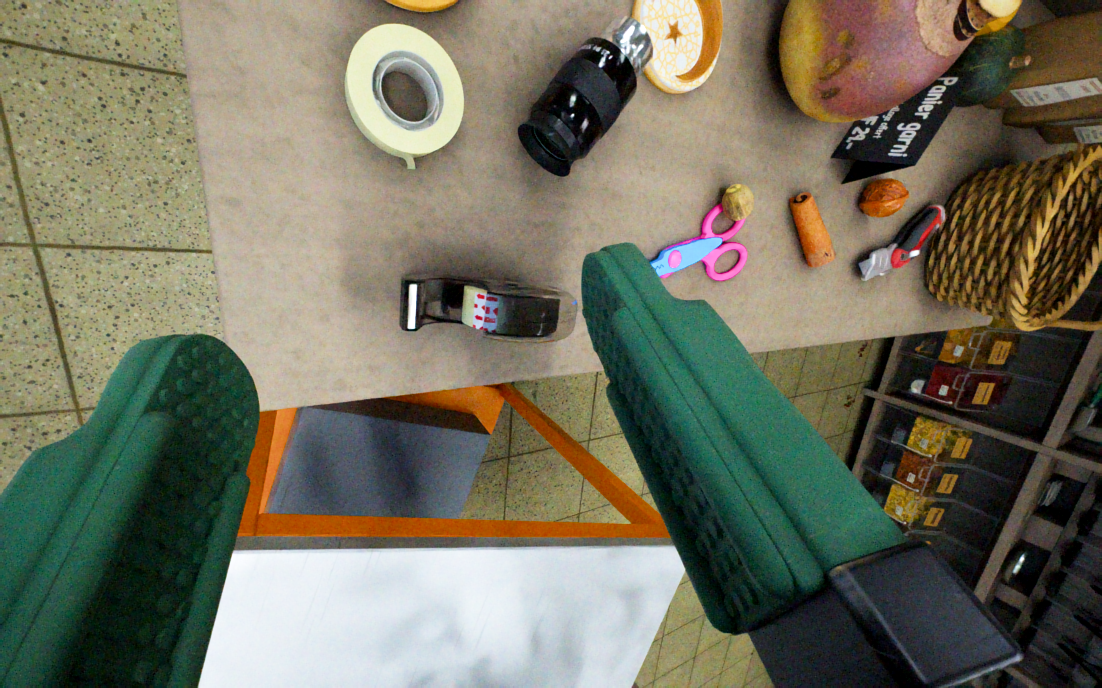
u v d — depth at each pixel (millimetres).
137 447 62
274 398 226
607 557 419
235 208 195
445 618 340
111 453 61
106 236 719
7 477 746
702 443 56
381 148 214
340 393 241
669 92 285
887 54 258
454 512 836
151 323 780
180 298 790
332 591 286
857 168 404
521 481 1315
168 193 741
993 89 413
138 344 78
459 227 247
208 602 67
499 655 384
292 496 677
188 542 68
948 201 524
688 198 324
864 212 435
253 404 96
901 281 527
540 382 1241
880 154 367
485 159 243
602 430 1421
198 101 179
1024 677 1797
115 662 53
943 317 622
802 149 370
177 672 60
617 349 86
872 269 459
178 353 77
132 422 65
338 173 211
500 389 926
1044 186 443
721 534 58
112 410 66
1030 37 423
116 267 736
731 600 59
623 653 483
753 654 2600
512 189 256
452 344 266
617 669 487
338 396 241
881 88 275
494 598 360
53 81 644
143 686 57
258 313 211
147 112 701
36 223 677
